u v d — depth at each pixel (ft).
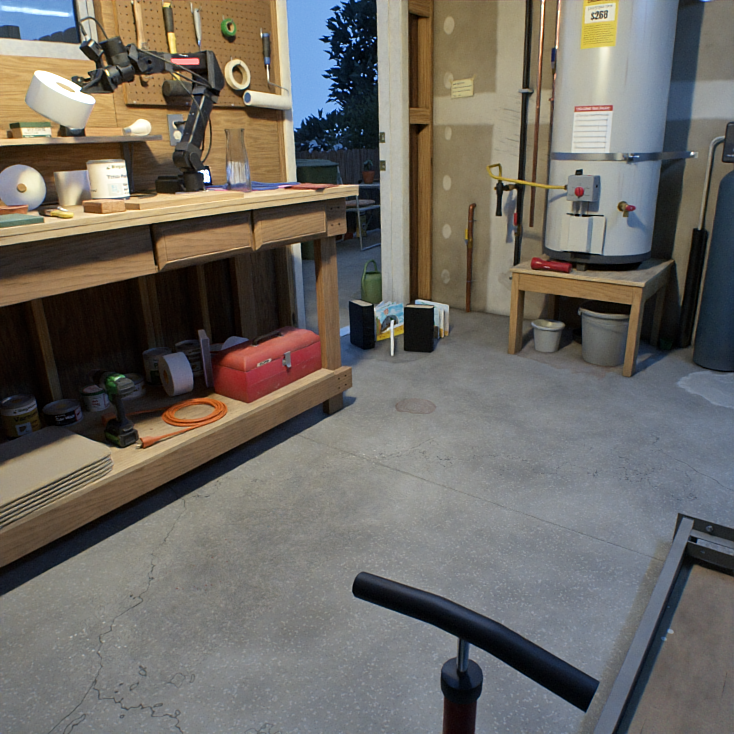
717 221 8.660
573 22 8.289
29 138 5.717
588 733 3.573
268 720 3.732
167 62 5.386
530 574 4.971
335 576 5.019
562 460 6.738
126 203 5.103
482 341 10.811
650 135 8.447
